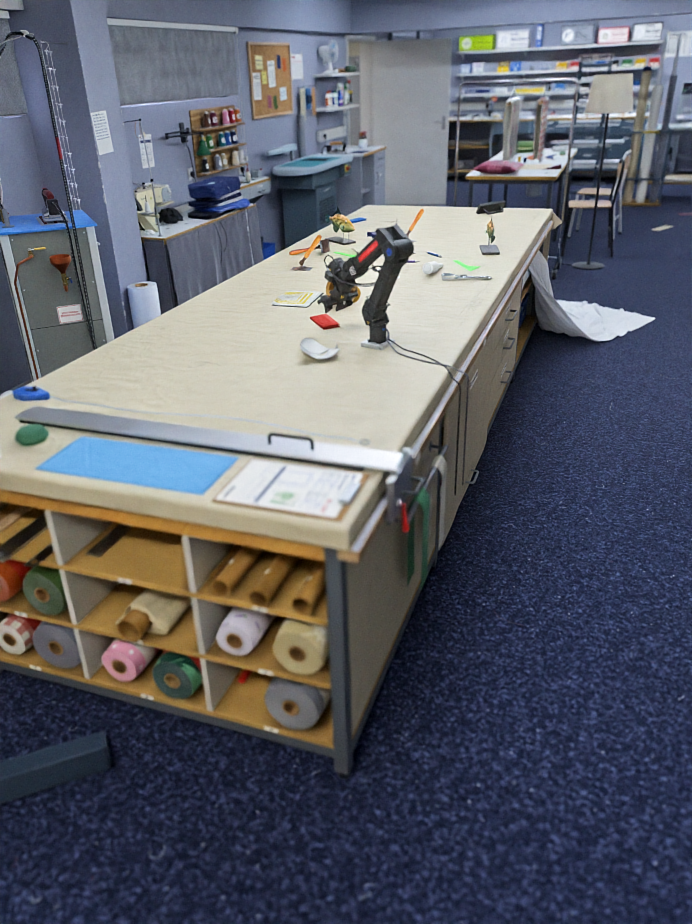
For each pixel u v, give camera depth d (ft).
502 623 8.577
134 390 7.888
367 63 31.805
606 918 5.653
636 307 19.098
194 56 18.984
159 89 17.765
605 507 10.711
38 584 7.090
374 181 28.456
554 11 25.864
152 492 5.961
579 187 36.641
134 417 7.277
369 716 7.419
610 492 11.074
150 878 6.032
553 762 6.879
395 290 11.051
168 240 15.788
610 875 5.939
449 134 40.767
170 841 6.307
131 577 6.605
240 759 7.015
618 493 11.042
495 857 6.090
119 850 6.255
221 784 6.780
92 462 6.437
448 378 8.139
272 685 6.632
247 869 6.066
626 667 7.911
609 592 9.016
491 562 9.623
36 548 7.064
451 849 6.160
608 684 7.705
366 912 5.735
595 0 25.353
